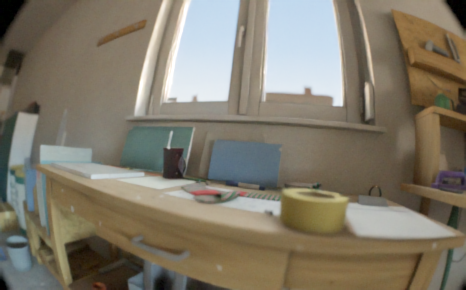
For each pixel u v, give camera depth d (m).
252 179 0.799
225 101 1.017
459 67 0.455
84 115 1.266
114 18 1.254
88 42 1.356
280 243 0.274
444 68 0.499
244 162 0.826
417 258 0.237
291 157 0.825
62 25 1.747
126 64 1.139
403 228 0.263
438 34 0.526
